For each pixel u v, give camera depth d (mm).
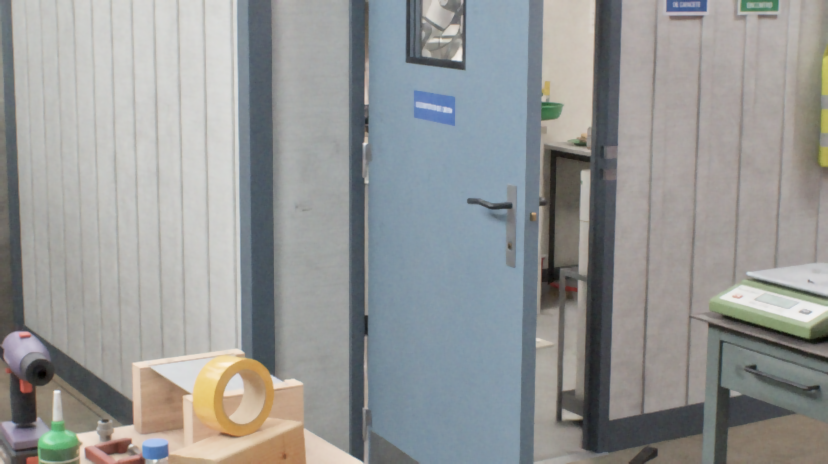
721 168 5005
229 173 4196
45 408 5359
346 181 4238
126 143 4940
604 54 4677
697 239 4980
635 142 4786
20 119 5993
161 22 4577
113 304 5158
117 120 4997
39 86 5691
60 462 1997
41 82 5672
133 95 4830
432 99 3836
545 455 4867
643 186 4833
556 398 5523
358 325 4316
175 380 2307
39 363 2113
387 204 4137
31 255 5980
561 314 5170
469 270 3719
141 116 4797
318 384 4294
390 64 4053
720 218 5038
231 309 4266
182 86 4474
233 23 4114
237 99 4134
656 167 4834
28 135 5879
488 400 3677
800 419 5295
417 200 3961
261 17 3989
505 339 3575
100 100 5130
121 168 5004
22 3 5793
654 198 4851
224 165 4251
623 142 4760
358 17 4158
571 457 4845
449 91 3748
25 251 6093
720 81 4941
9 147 6071
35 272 5981
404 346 4102
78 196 5406
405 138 4001
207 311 4431
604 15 4661
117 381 5191
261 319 4131
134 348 5009
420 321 3998
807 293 3101
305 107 4132
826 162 5126
